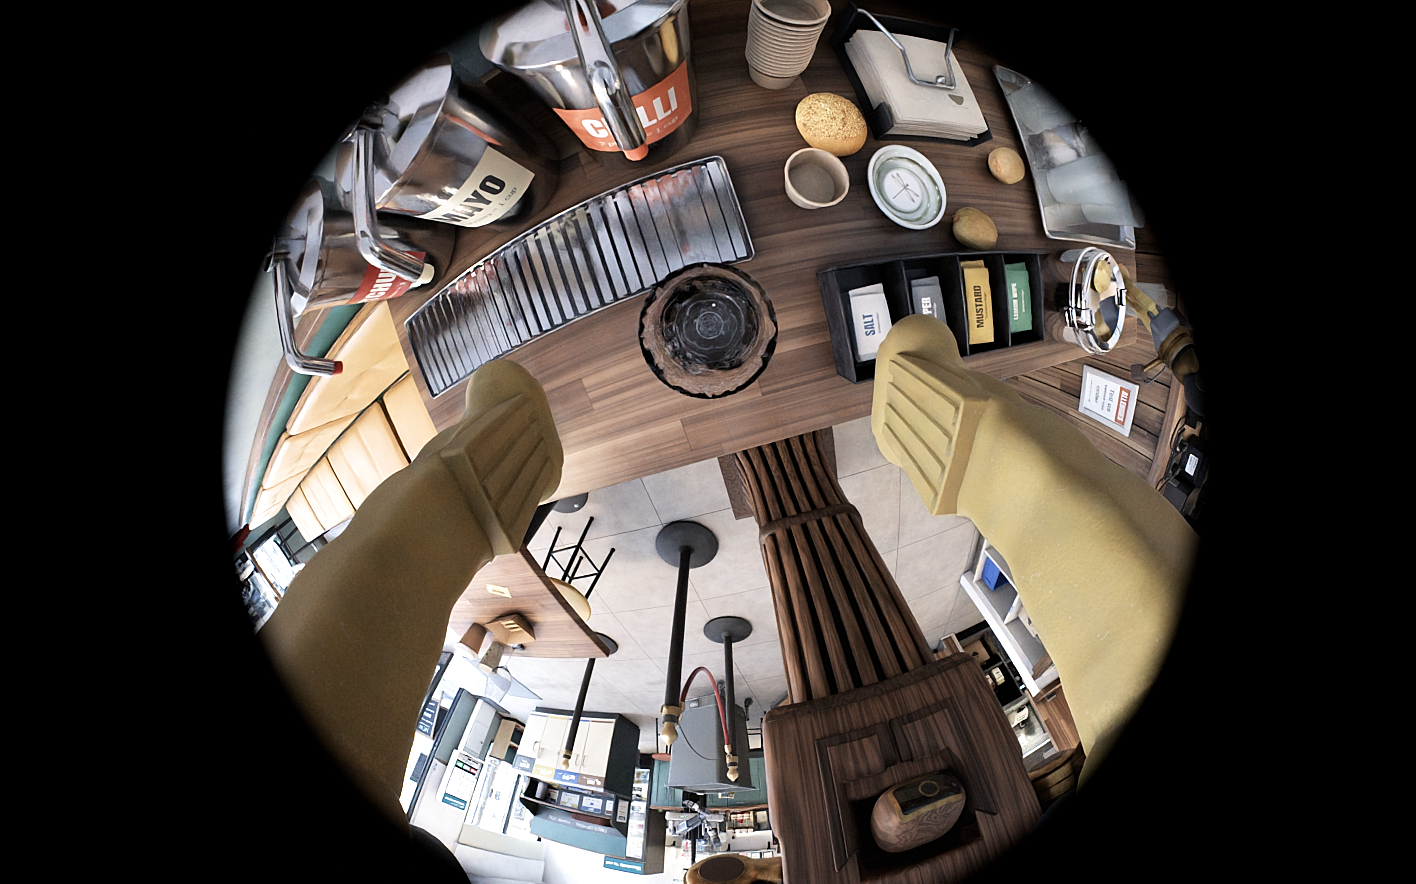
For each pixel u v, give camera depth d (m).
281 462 0.460
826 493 0.797
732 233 0.259
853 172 0.234
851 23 0.114
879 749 0.258
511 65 0.066
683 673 2.220
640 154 0.114
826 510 0.731
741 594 1.778
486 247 0.258
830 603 0.535
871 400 0.343
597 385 0.334
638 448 0.367
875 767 0.239
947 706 0.270
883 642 0.411
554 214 0.251
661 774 3.178
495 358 0.313
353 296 0.158
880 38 0.118
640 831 2.649
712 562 1.661
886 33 0.106
